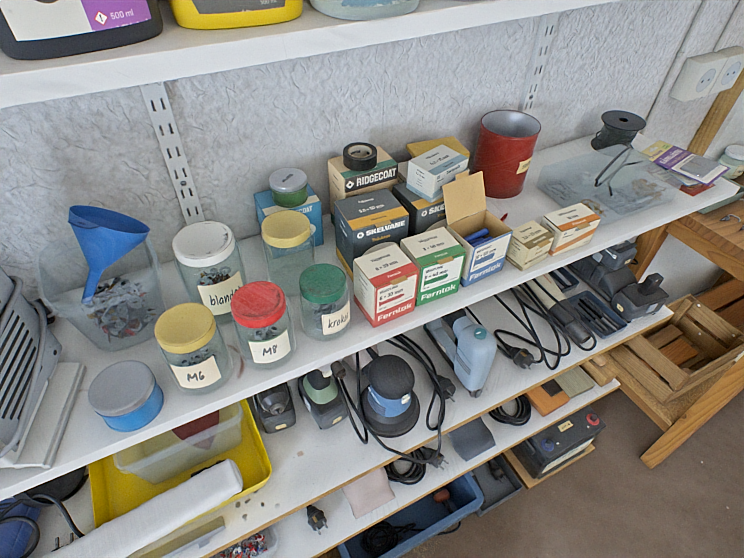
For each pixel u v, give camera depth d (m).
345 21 0.335
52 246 0.628
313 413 0.872
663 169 0.886
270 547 1.033
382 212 0.639
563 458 1.479
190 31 0.316
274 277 0.691
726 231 1.089
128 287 0.599
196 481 0.753
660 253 1.521
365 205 0.650
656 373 1.504
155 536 0.701
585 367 1.358
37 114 0.523
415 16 0.352
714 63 1.002
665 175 0.897
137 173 0.617
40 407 0.520
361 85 0.687
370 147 0.688
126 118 0.568
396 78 0.707
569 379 1.324
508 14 0.390
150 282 0.680
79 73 0.277
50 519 0.777
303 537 1.048
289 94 0.644
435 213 0.679
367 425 0.871
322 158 0.738
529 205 0.825
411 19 0.352
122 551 0.683
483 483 1.507
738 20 1.010
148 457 0.849
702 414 1.307
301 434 0.885
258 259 0.718
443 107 0.785
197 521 0.776
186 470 0.833
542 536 1.403
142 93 0.547
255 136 0.661
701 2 0.918
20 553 0.713
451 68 0.742
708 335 1.559
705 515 1.453
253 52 0.315
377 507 1.034
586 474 1.535
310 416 0.911
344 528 1.062
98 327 0.621
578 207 0.736
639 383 1.510
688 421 1.355
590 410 1.485
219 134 0.634
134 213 0.651
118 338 0.609
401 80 0.713
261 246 0.739
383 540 1.353
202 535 0.746
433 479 1.141
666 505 1.472
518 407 1.265
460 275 0.650
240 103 0.621
